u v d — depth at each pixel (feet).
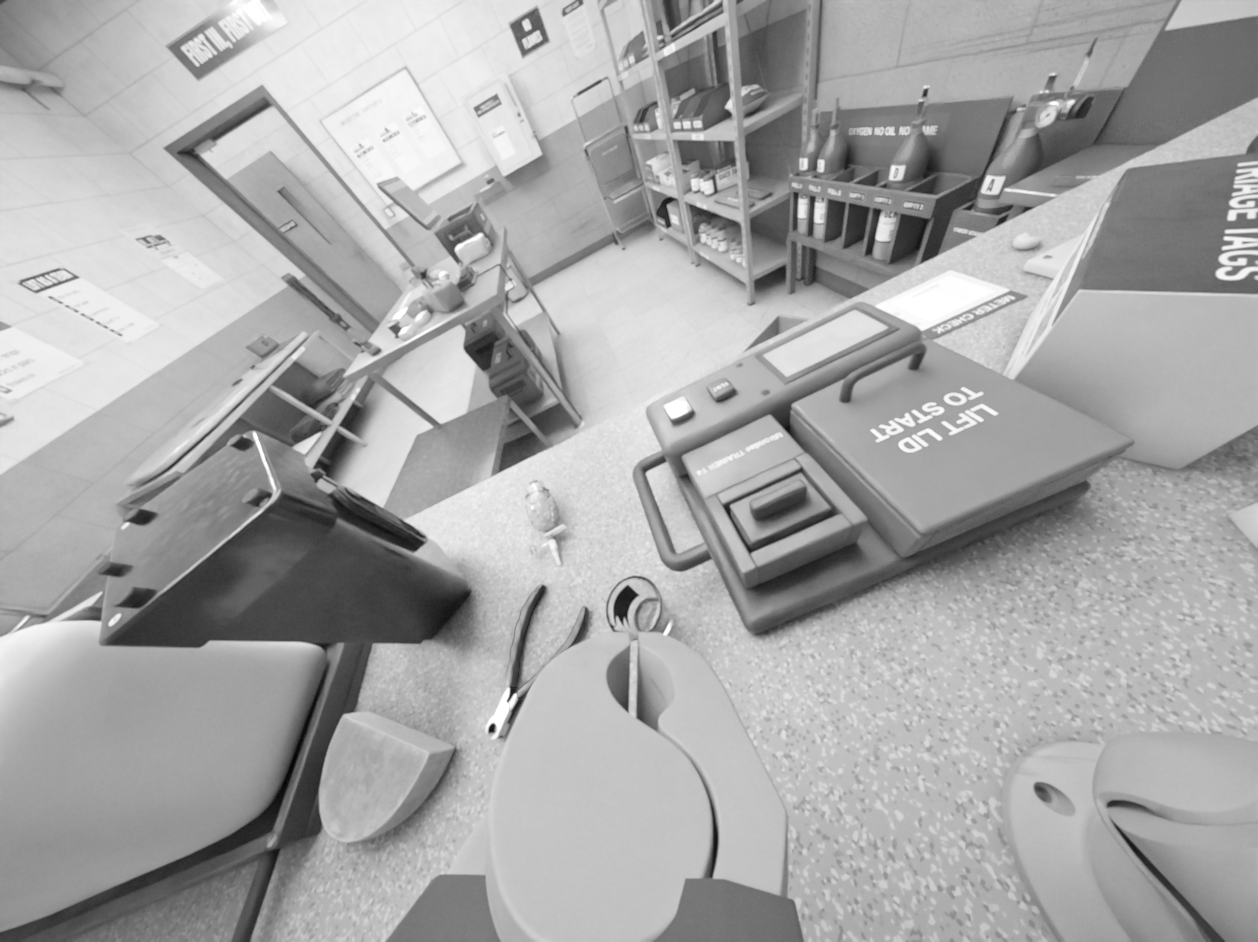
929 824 0.581
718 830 0.196
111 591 0.611
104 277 7.002
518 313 11.974
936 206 3.471
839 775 0.652
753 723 0.743
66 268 6.540
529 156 10.157
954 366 0.853
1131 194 0.739
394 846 0.844
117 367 6.597
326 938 0.780
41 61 7.326
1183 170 0.728
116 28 7.305
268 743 0.945
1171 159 1.329
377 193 10.194
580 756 0.238
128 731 0.755
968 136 3.334
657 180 9.202
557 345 9.167
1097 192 1.363
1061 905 0.474
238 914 0.876
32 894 0.666
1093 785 0.404
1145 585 0.661
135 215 8.014
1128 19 2.308
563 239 12.550
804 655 0.785
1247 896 0.277
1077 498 0.761
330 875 0.855
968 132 3.320
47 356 5.843
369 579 0.869
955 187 3.409
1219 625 0.600
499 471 5.695
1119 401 0.723
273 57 8.105
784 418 1.048
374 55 8.498
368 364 4.476
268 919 0.845
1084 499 0.776
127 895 0.902
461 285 4.984
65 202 6.954
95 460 5.837
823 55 4.457
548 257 12.832
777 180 6.220
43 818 0.636
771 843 0.183
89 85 7.683
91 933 0.982
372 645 1.268
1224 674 0.567
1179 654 0.596
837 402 0.913
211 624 0.638
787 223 6.681
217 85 8.157
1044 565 0.731
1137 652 0.614
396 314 5.759
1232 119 1.343
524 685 0.933
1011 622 0.696
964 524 0.697
